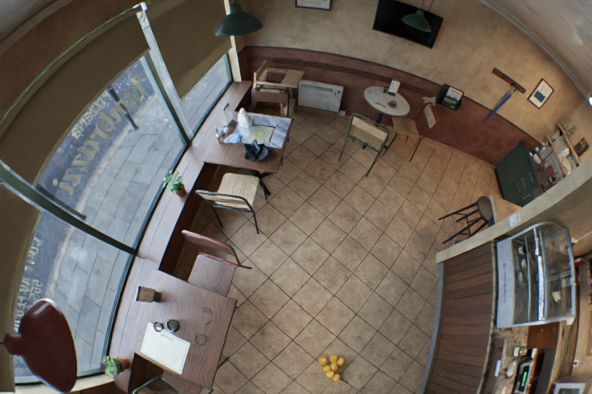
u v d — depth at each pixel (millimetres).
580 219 574
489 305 1145
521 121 1727
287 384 1655
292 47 2205
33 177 544
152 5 811
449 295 1746
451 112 2280
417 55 1800
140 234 1624
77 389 670
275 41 2164
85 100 729
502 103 1677
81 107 721
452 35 1368
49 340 255
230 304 1326
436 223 2339
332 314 1954
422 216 2383
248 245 2263
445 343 1507
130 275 1495
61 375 234
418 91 2220
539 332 1085
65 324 324
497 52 1205
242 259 2200
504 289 1029
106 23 644
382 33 1723
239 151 1856
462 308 1475
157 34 1004
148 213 1698
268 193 2490
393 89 2210
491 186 2593
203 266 1718
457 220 2306
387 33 1653
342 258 2194
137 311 1372
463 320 1398
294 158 2738
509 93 1509
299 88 2687
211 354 1176
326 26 1846
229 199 1629
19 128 397
